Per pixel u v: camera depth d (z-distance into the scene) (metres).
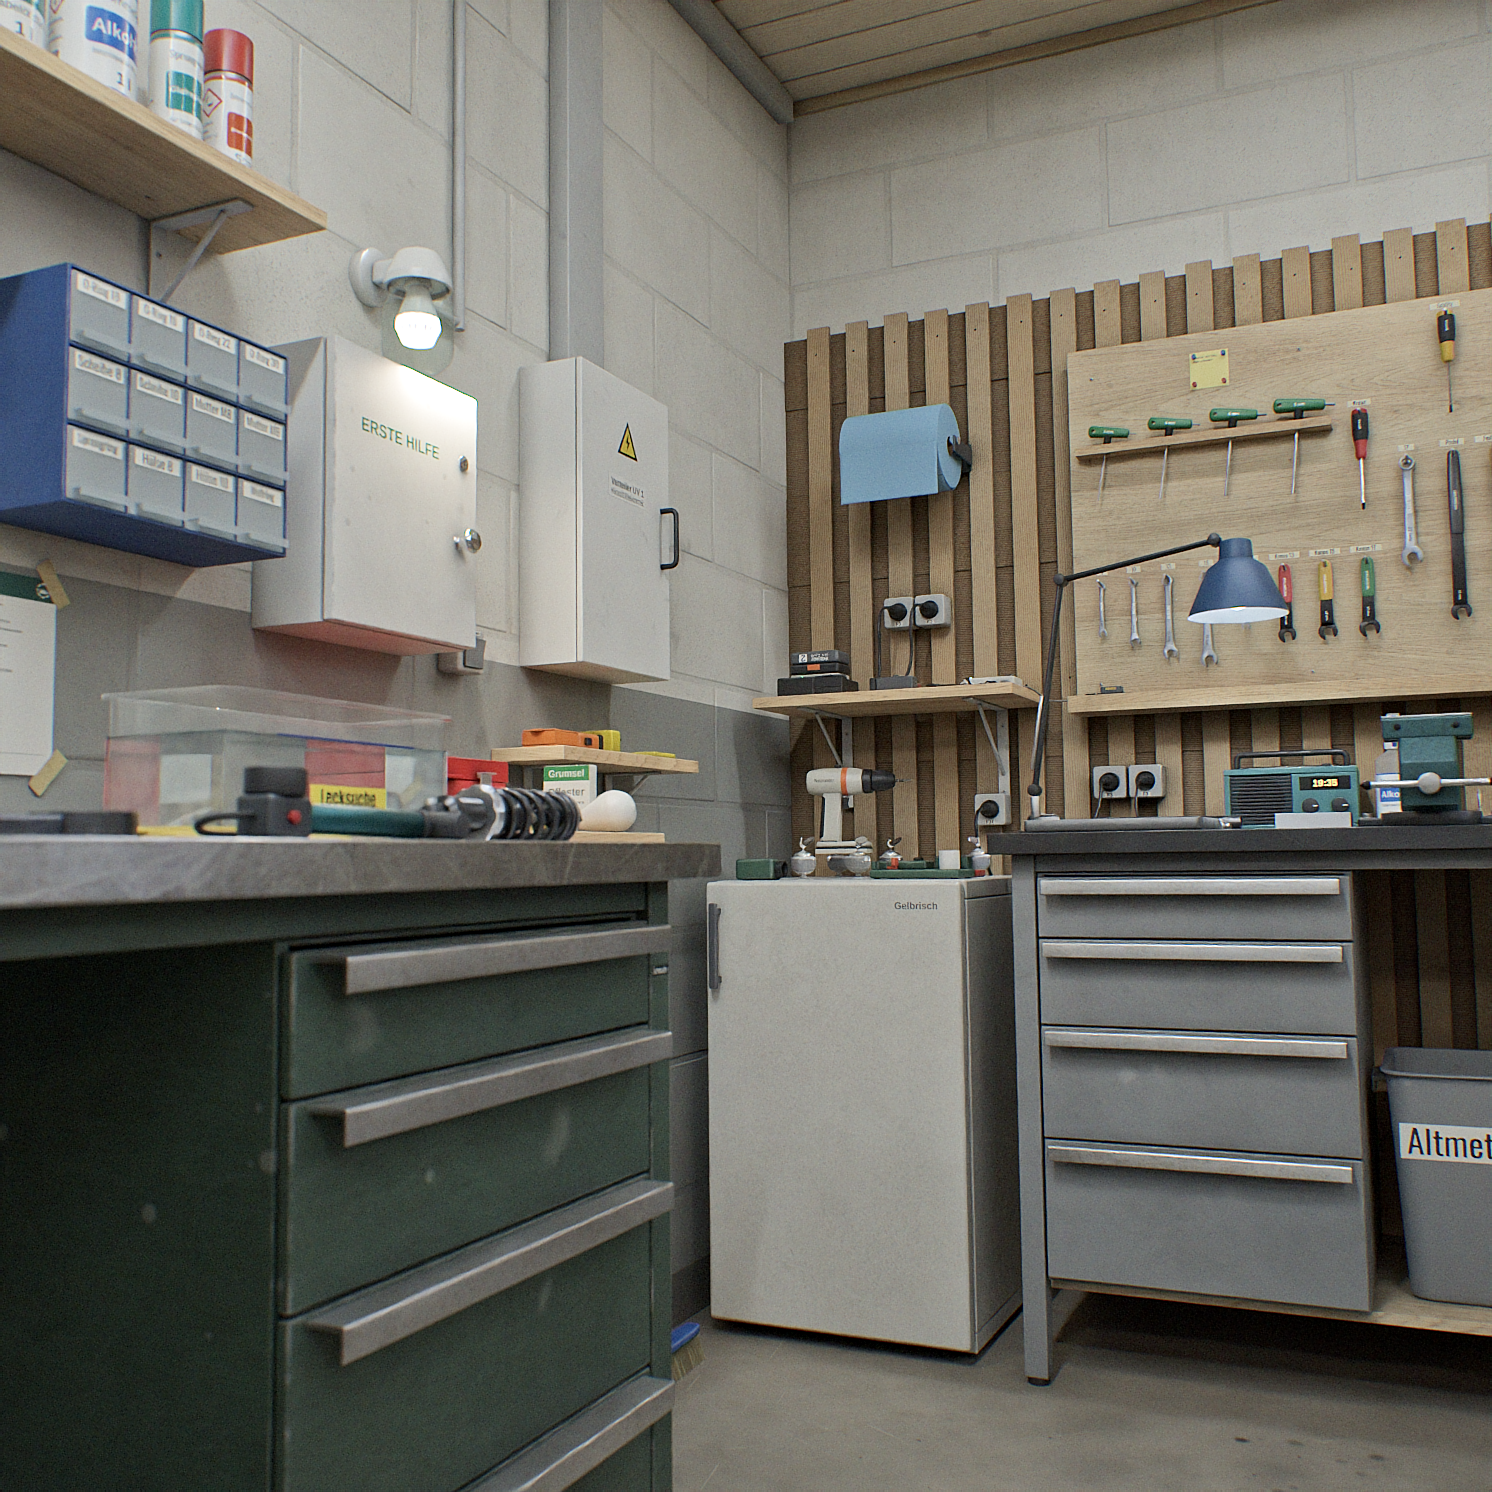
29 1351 1.063
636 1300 1.384
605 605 2.413
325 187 2.009
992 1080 2.717
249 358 1.667
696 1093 2.891
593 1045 1.303
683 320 2.993
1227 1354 2.582
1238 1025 2.345
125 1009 1.047
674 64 3.007
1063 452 3.155
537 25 2.529
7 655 1.520
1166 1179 2.375
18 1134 1.083
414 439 1.953
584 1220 1.248
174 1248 1.012
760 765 3.241
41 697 1.555
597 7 2.642
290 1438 0.965
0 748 1.508
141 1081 1.036
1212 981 2.366
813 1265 2.644
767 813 3.263
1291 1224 2.292
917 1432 2.250
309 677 1.937
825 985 2.671
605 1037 1.354
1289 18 3.073
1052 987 2.473
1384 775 2.740
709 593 3.045
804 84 3.453
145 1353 1.017
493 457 2.349
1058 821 2.493
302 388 1.834
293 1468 0.967
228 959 1.010
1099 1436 2.226
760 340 3.347
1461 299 2.811
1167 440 2.984
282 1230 0.977
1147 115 3.185
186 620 1.748
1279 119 3.068
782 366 3.458
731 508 3.163
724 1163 2.731
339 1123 1.022
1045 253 3.260
